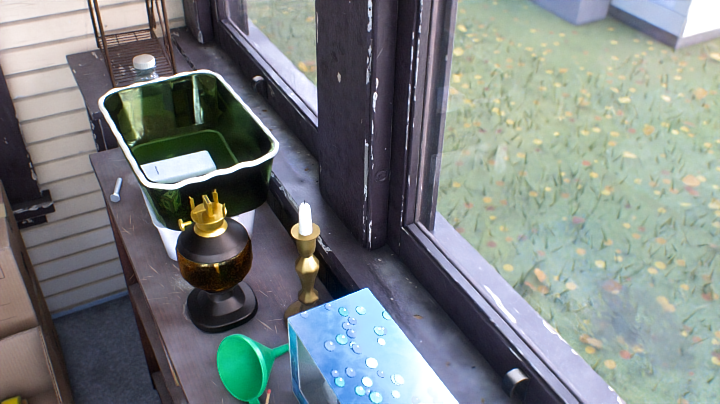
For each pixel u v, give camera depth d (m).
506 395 1.005
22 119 1.921
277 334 1.202
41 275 2.224
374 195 1.172
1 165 1.937
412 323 1.112
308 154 1.484
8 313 1.766
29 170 1.983
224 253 1.116
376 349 0.966
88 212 2.185
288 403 1.092
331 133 1.236
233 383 1.113
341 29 1.081
